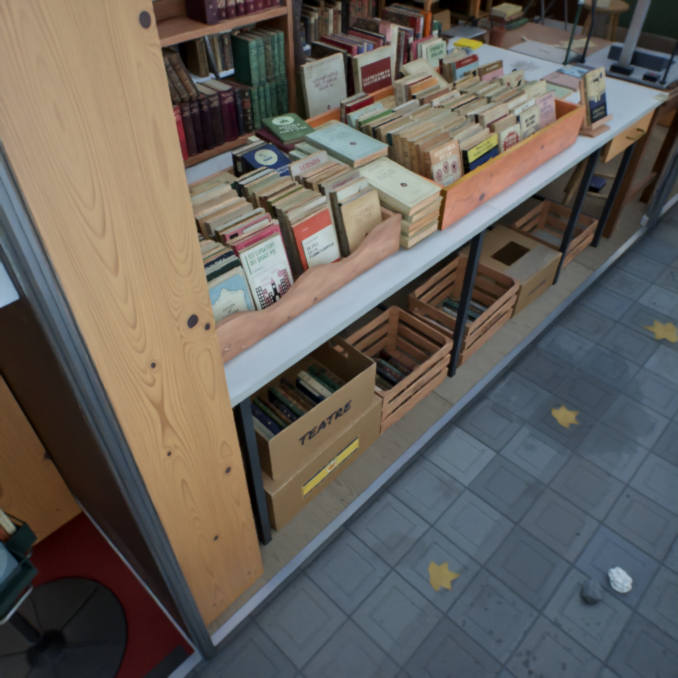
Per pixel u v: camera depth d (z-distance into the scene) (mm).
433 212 1639
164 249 888
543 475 2041
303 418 1675
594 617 1692
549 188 3508
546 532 1886
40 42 627
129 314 900
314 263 1465
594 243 3046
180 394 1081
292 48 2053
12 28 602
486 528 1893
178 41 1733
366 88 2214
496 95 1954
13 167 669
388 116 1814
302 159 1586
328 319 1430
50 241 746
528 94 2027
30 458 1658
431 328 2236
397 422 2206
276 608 1704
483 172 1732
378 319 2291
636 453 2112
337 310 1455
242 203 1455
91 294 831
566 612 1702
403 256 1625
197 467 1239
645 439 2157
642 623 1681
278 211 1444
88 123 708
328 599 1724
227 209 1431
